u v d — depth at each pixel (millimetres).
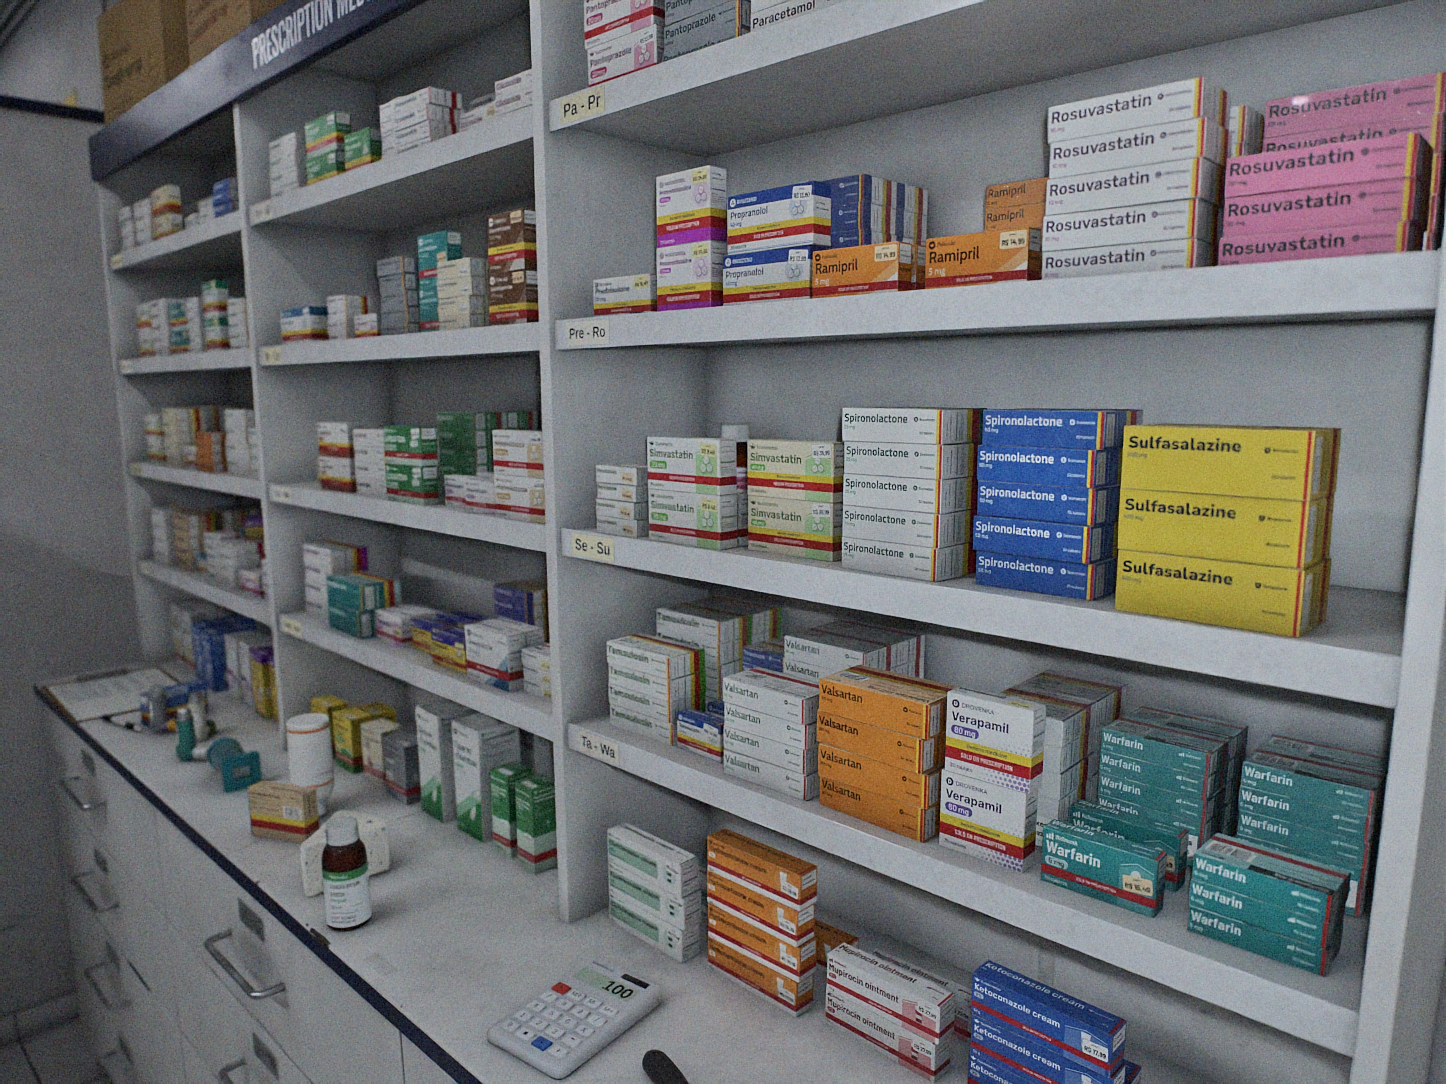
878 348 1023
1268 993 610
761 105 944
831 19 750
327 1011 1129
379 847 1243
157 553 2164
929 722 791
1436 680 524
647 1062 875
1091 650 666
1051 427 708
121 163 1908
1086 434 691
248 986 1213
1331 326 737
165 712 1767
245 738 1744
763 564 866
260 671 1838
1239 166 596
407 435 1313
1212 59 771
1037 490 721
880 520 803
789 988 963
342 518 1711
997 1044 832
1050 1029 794
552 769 1411
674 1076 854
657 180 937
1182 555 640
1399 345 708
